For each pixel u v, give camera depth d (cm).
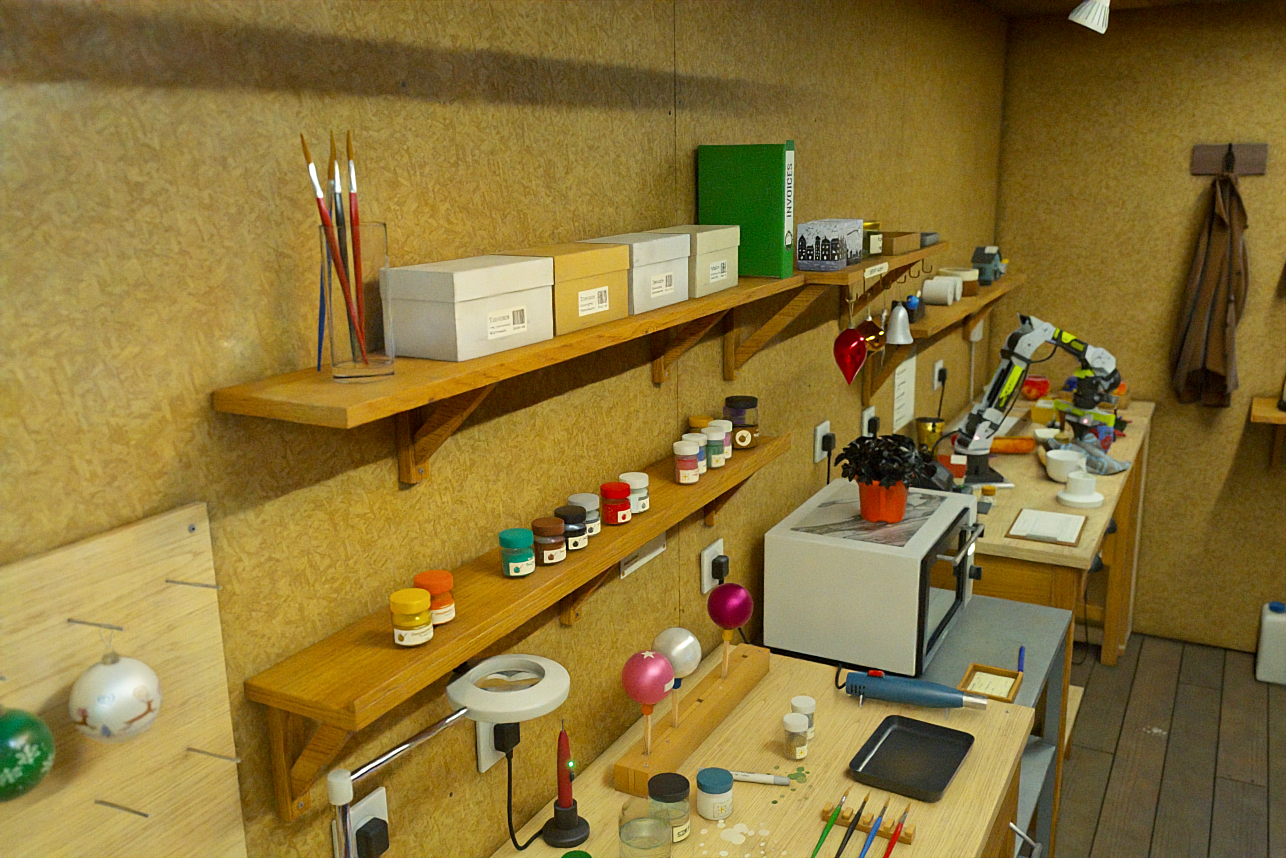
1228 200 370.8
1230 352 373.3
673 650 173.4
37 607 91.1
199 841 108.5
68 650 94.0
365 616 128.5
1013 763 178.3
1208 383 386.6
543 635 163.2
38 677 91.8
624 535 150.4
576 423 165.4
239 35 104.8
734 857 155.1
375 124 121.9
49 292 90.8
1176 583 412.7
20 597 89.7
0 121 85.9
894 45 283.8
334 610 123.9
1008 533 269.2
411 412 129.0
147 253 98.4
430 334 119.3
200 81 101.5
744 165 186.2
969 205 374.8
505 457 150.1
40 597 91.2
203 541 105.3
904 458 225.3
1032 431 364.8
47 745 84.6
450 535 141.2
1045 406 373.9
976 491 303.0
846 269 200.3
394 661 116.9
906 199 307.4
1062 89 394.8
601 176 164.6
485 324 121.2
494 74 139.6
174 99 99.3
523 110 145.8
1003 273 378.4
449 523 140.7
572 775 157.7
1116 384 319.3
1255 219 375.4
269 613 115.4
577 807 167.5
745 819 163.8
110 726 89.9
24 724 83.7
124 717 90.2
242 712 113.5
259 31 106.8
